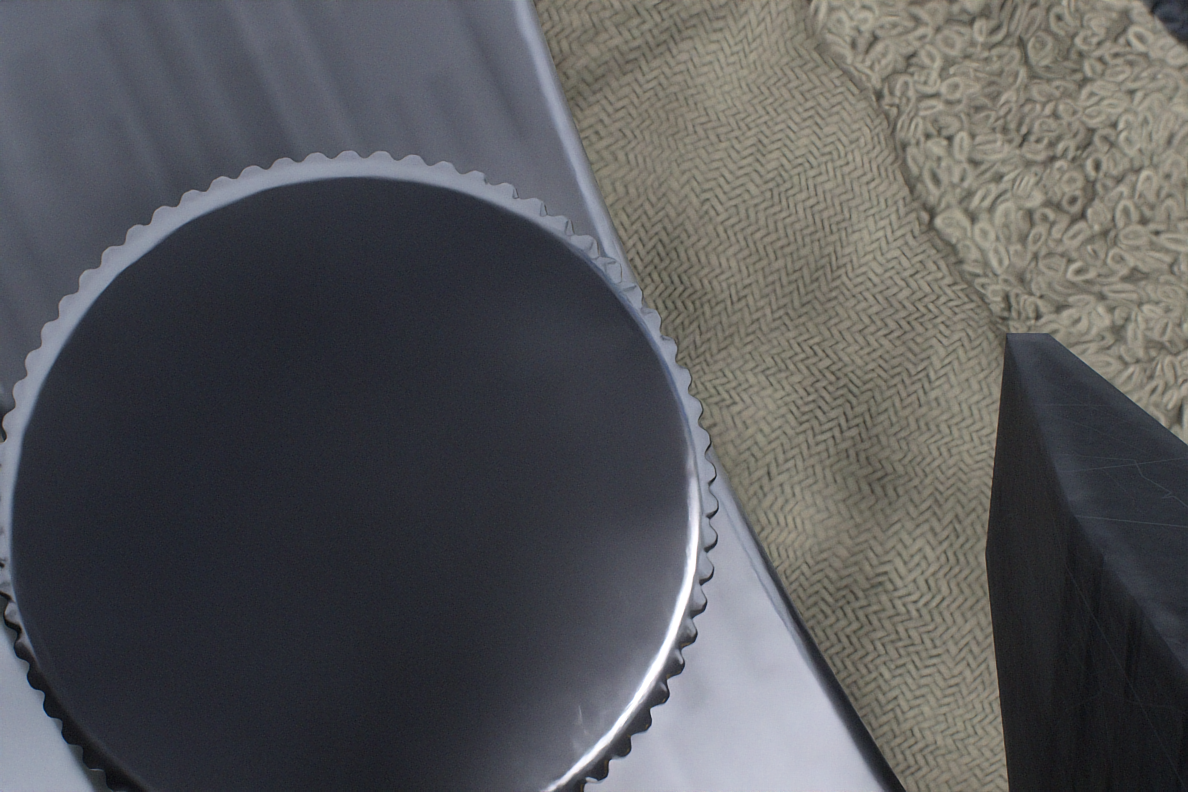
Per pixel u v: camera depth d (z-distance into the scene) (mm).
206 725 103
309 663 103
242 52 120
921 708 248
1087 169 251
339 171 104
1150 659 104
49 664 103
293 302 103
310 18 120
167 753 103
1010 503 124
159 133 120
